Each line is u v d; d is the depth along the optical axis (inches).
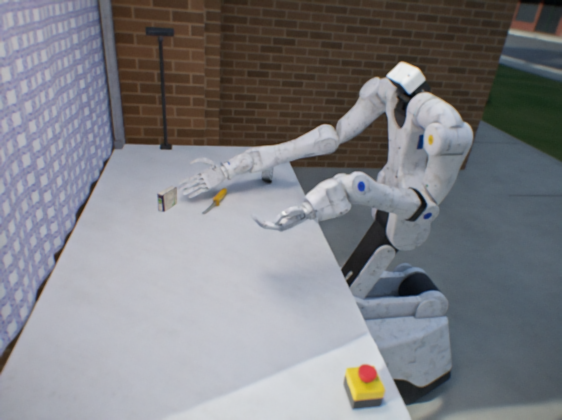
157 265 50.45
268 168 67.31
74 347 38.55
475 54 147.75
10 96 38.41
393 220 57.98
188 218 60.87
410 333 63.74
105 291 45.58
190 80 98.31
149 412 33.52
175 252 53.13
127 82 96.19
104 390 34.90
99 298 44.54
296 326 43.47
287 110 146.14
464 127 45.51
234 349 40.02
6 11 38.43
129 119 100.31
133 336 40.33
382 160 162.26
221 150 86.22
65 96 54.79
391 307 65.94
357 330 43.74
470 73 150.90
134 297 45.15
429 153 46.97
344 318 45.17
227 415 33.89
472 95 155.26
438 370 69.07
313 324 43.95
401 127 54.60
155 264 50.58
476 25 142.79
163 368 37.37
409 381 65.33
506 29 145.23
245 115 144.49
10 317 38.13
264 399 35.50
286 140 151.53
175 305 44.62
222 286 48.07
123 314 42.78
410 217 52.08
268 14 130.14
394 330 64.01
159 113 100.81
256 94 141.60
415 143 53.59
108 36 73.62
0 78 36.93
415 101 50.10
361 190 46.28
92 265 49.34
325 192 45.15
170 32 74.49
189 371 37.34
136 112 99.79
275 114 146.11
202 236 56.97
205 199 66.55
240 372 37.73
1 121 37.02
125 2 88.42
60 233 51.43
